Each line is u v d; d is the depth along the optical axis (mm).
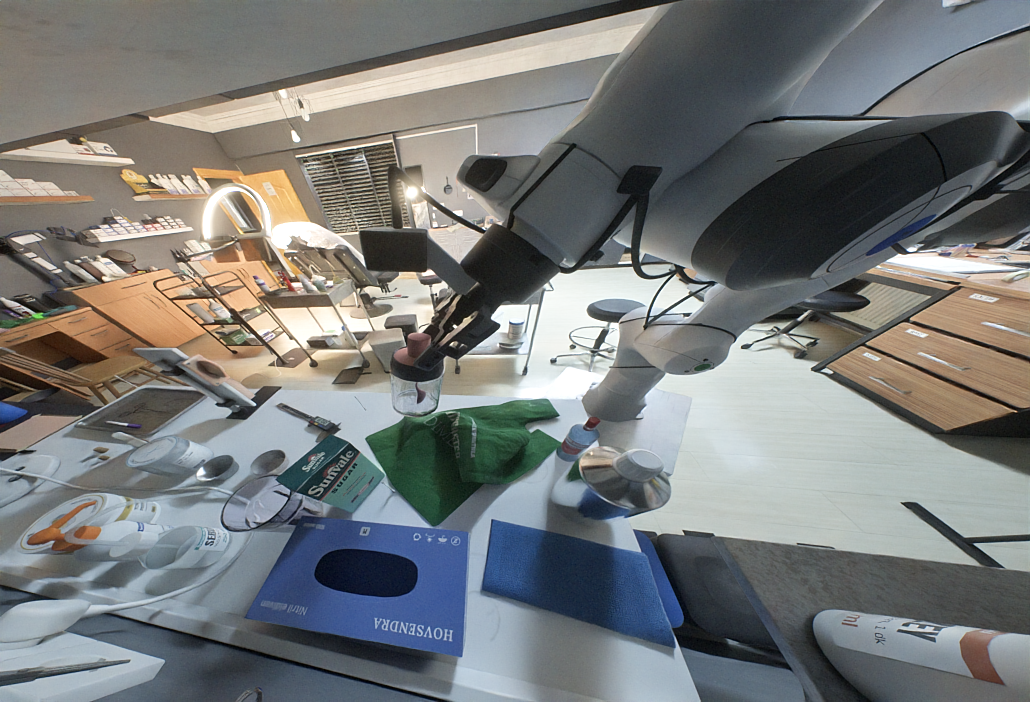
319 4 64
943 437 1202
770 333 1897
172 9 61
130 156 2714
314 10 66
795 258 139
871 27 1920
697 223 164
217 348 2859
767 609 215
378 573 312
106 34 66
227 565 343
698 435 1338
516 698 215
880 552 883
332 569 320
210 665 221
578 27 2291
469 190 192
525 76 2742
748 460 1200
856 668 174
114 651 201
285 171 3812
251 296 3731
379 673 234
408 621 250
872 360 1386
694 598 599
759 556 244
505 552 335
